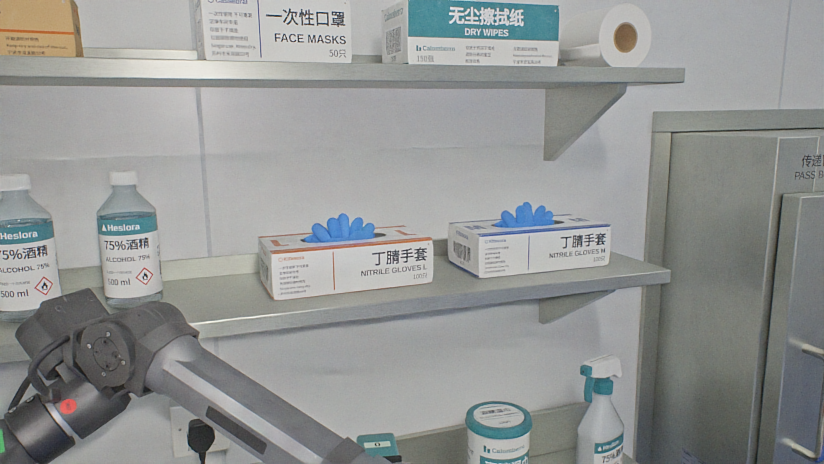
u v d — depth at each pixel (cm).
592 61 101.4
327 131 103.4
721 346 117.2
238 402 52.3
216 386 53.1
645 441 136.6
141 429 101.8
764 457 112.0
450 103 109.7
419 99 107.7
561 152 113.3
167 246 98.2
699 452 124.5
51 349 54.8
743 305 111.9
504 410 109.0
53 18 73.1
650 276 100.5
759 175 106.9
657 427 135.3
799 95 135.7
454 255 105.1
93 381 55.9
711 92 127.9
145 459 102.9
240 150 99.4
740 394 114.0
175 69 72.4
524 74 87.1
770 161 104.8
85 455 99.6
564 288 95.5
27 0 71.9
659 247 128.8
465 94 110.3
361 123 105.1
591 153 121.0
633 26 99.4
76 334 56.3
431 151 110.1
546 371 126.4
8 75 67.2
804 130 129.0
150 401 101.5
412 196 110.3
